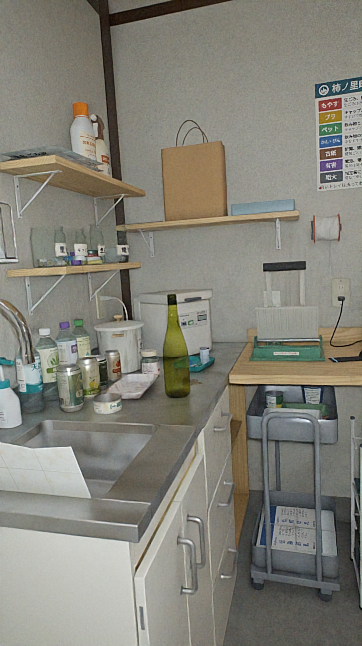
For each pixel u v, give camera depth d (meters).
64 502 0.728
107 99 1.887
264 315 1.690
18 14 1.302
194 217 1.810
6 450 0.718
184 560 0.902
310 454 1.999
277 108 1.805
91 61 1.758
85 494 0.736
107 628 0.703
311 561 1.537
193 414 1.102
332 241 1.831
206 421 1.122
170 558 0.804
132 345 1.550
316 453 1.450
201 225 1.871
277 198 1.861
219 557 1.254
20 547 0.723
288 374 1.413
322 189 1.808
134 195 1.773
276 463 1.939
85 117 1.467
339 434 1.951
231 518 1.477
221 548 1.286
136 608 0.685
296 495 1.930
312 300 1.890
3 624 0.760
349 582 1.636
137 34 1.904
